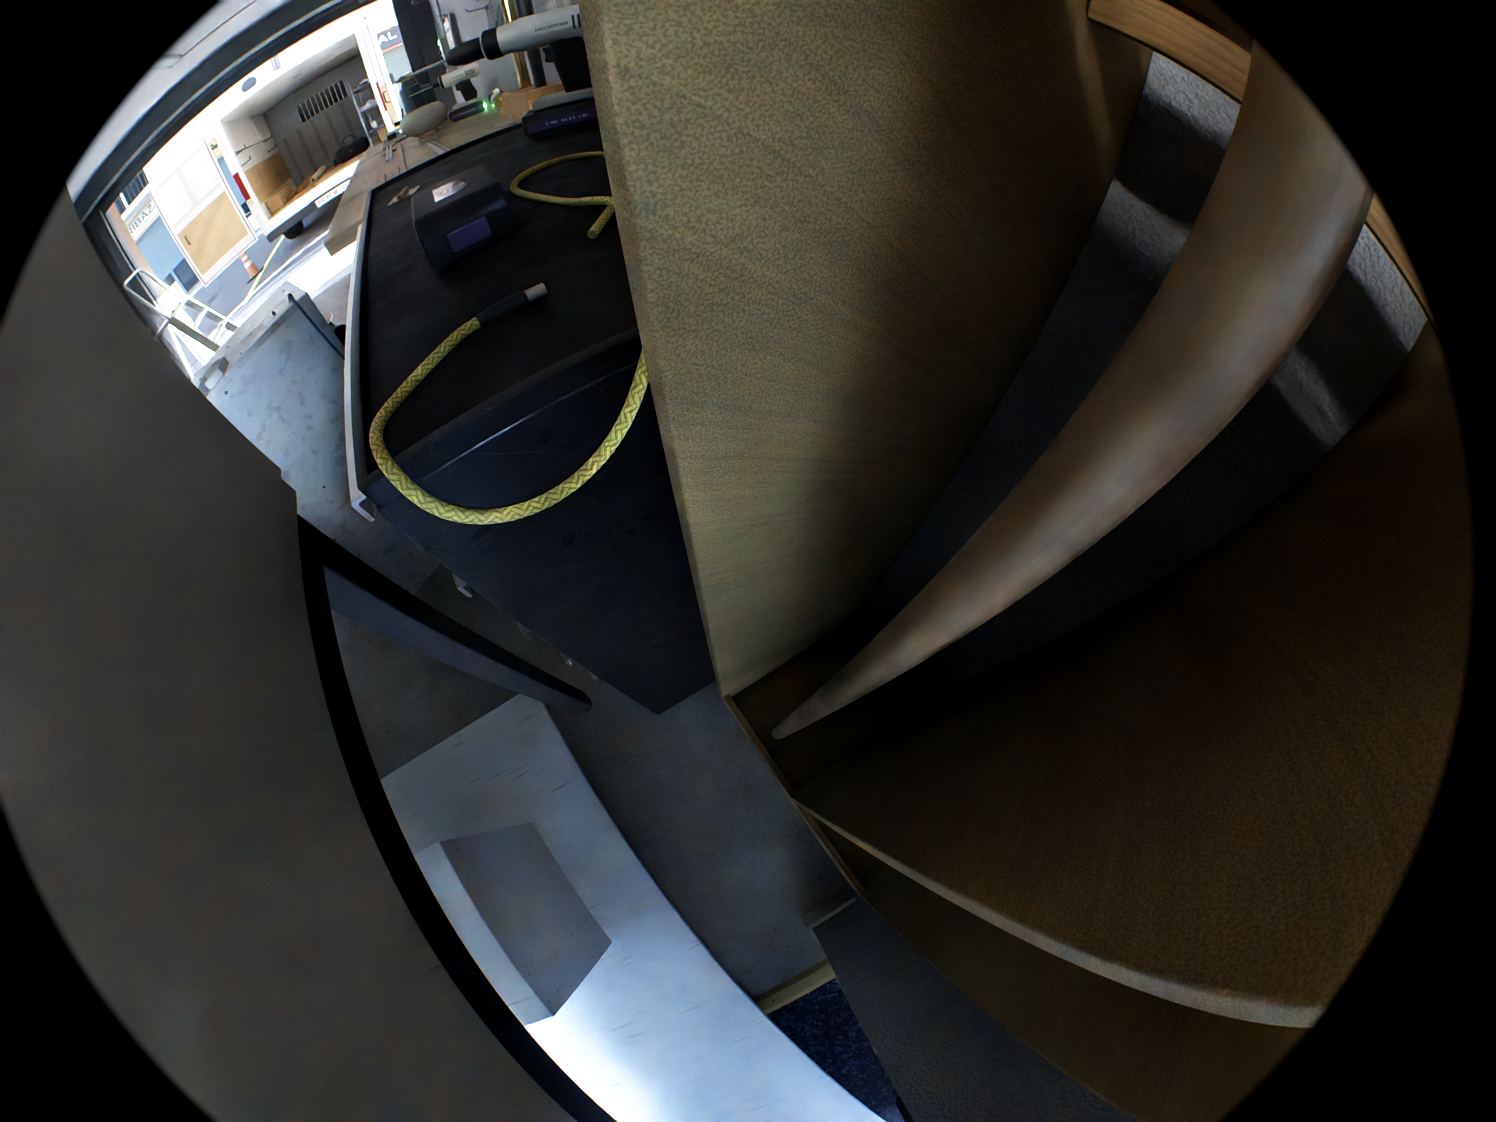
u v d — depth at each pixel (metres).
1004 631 0.596
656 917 0.653
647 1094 0.473
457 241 0.259
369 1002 0.087
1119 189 0.170
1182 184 0.120
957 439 0.427
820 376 0.217
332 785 0.170
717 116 0.085
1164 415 0.057
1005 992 0.264
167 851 0.050
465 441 0.197
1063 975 0.230
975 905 0.151
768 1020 0.556
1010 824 0.196
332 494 0.788
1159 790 0.115
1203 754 0.105
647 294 0.130
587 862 0.696
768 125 0.093
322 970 0.081
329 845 0.136
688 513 0.258
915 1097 0.194
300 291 0.510
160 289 1.129
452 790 0.745
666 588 0.472
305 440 0.667
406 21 0.855
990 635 0.632
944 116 0.105
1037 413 0.379
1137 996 0.137
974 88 0.093
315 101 2.343
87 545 0.056
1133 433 0.066
